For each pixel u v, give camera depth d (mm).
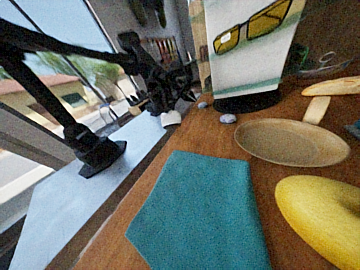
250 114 337
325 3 337
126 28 1974
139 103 1934
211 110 455
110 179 332
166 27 2909
